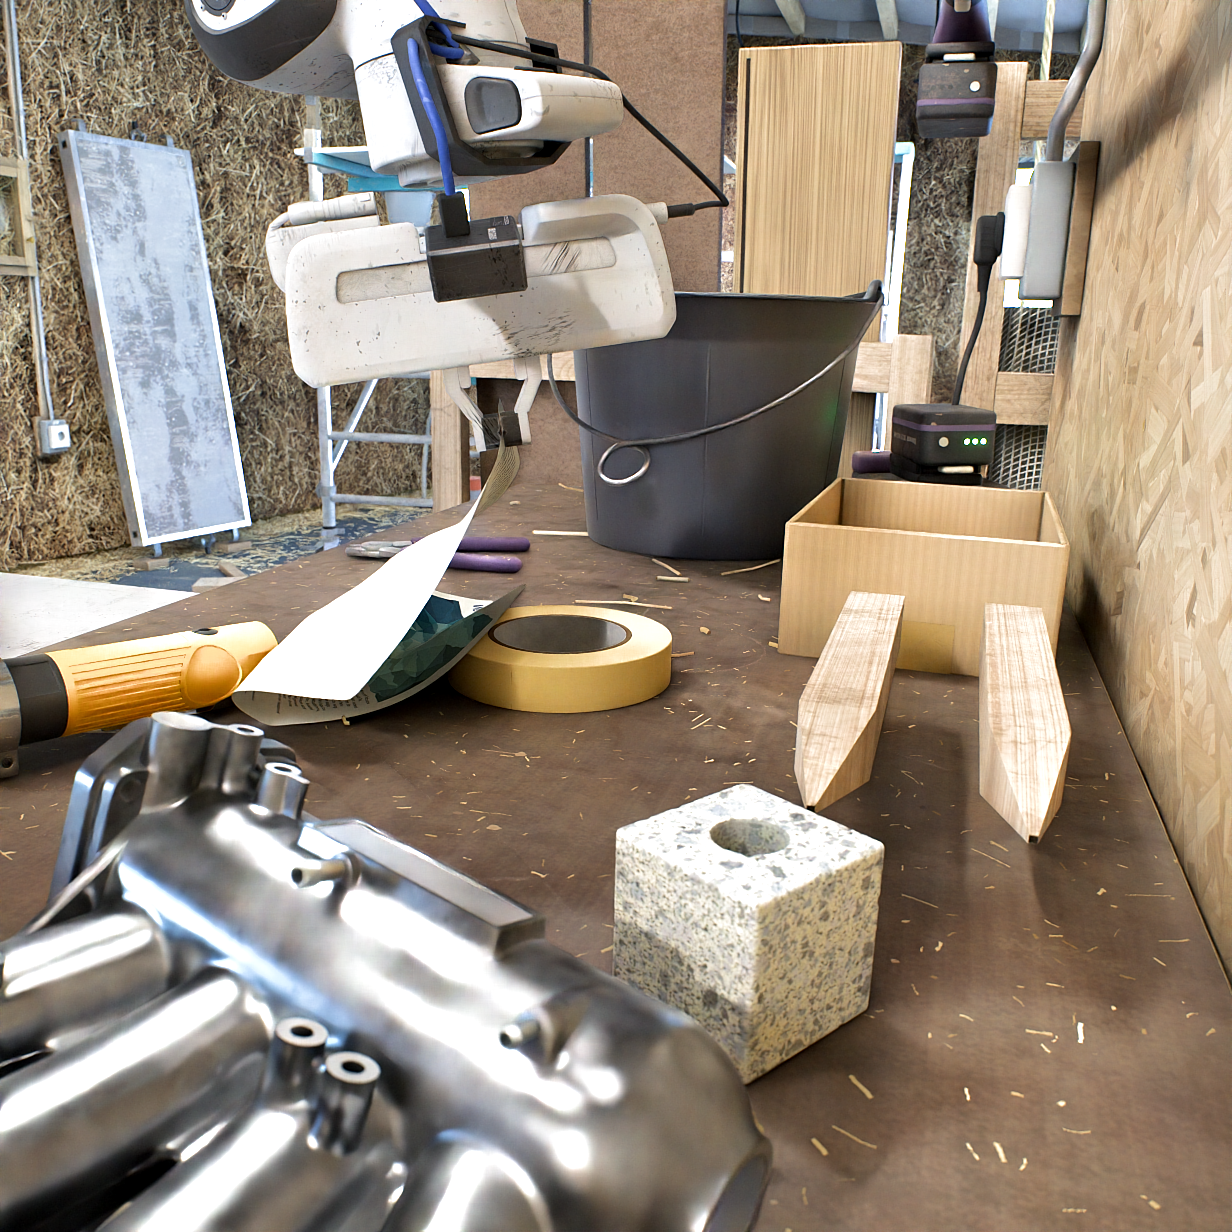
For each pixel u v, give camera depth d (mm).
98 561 4476
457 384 562
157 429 4392
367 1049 216
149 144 4350
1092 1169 260
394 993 220
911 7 6404
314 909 240
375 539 1010
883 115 1229
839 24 6867
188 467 4527
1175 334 561
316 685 485
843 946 303
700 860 294
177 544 4833
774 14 6971
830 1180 256
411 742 522
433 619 725
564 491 1331
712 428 892
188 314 4526
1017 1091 287
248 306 4994
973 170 6930
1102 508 759
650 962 309
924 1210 247
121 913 256
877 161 1247
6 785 461
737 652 681
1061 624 765
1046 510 779
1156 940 362
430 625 716
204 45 536
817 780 352
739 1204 218
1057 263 1003
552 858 411
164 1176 196
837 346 922
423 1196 193
